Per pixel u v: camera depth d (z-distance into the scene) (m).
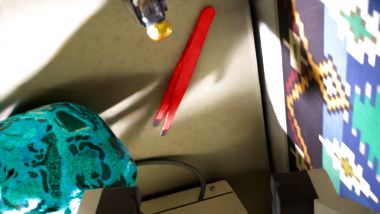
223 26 0.331
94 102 0.323
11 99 0.294
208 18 0.317
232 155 0.428
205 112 0.377
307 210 0.126
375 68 0.239
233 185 0.459
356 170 0.311
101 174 0.269
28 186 0.254
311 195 0.126
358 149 0.295
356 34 0.240
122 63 0.313
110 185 0.273
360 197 0.324
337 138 0.315
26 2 0.260
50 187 0.256
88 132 0.278
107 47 0.300
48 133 0.272
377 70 0.238
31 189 0.254
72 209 0.271
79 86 0.310
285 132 0.401
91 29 0.288
